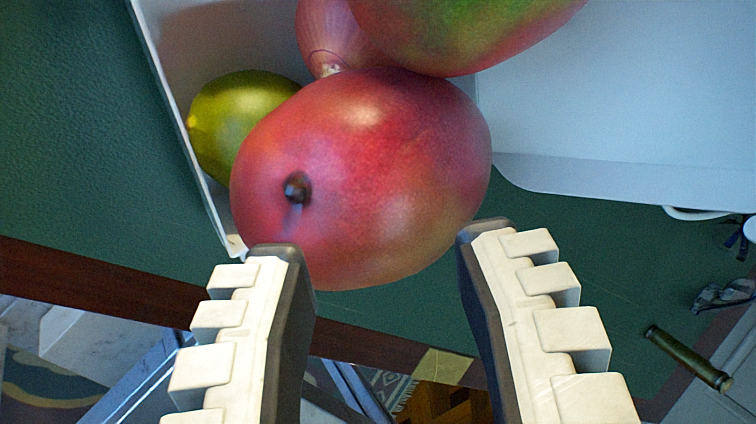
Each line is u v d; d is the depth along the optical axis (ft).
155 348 1.819
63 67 0.829
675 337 2.187
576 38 0.819
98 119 0.882
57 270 0.960
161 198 0.986
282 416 0.321
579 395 0.282
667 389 2.382
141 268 1.027
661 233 1.801
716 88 0.773
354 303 1.313
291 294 0.378
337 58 0.786
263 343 0.345
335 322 1.315
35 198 0.891
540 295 0.340
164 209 0.998
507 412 0.288
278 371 0.330
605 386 0.284
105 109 0.881
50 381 3.753
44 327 2.923
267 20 0.933
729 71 0.754
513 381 0.302
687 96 0.796
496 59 0.626
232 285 0.383
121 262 1.005
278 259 0.401
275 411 0.309
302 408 2.034
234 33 0.918
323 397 2.234
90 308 1.019
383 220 0.592
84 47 0.830
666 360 2.242
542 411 0.280
